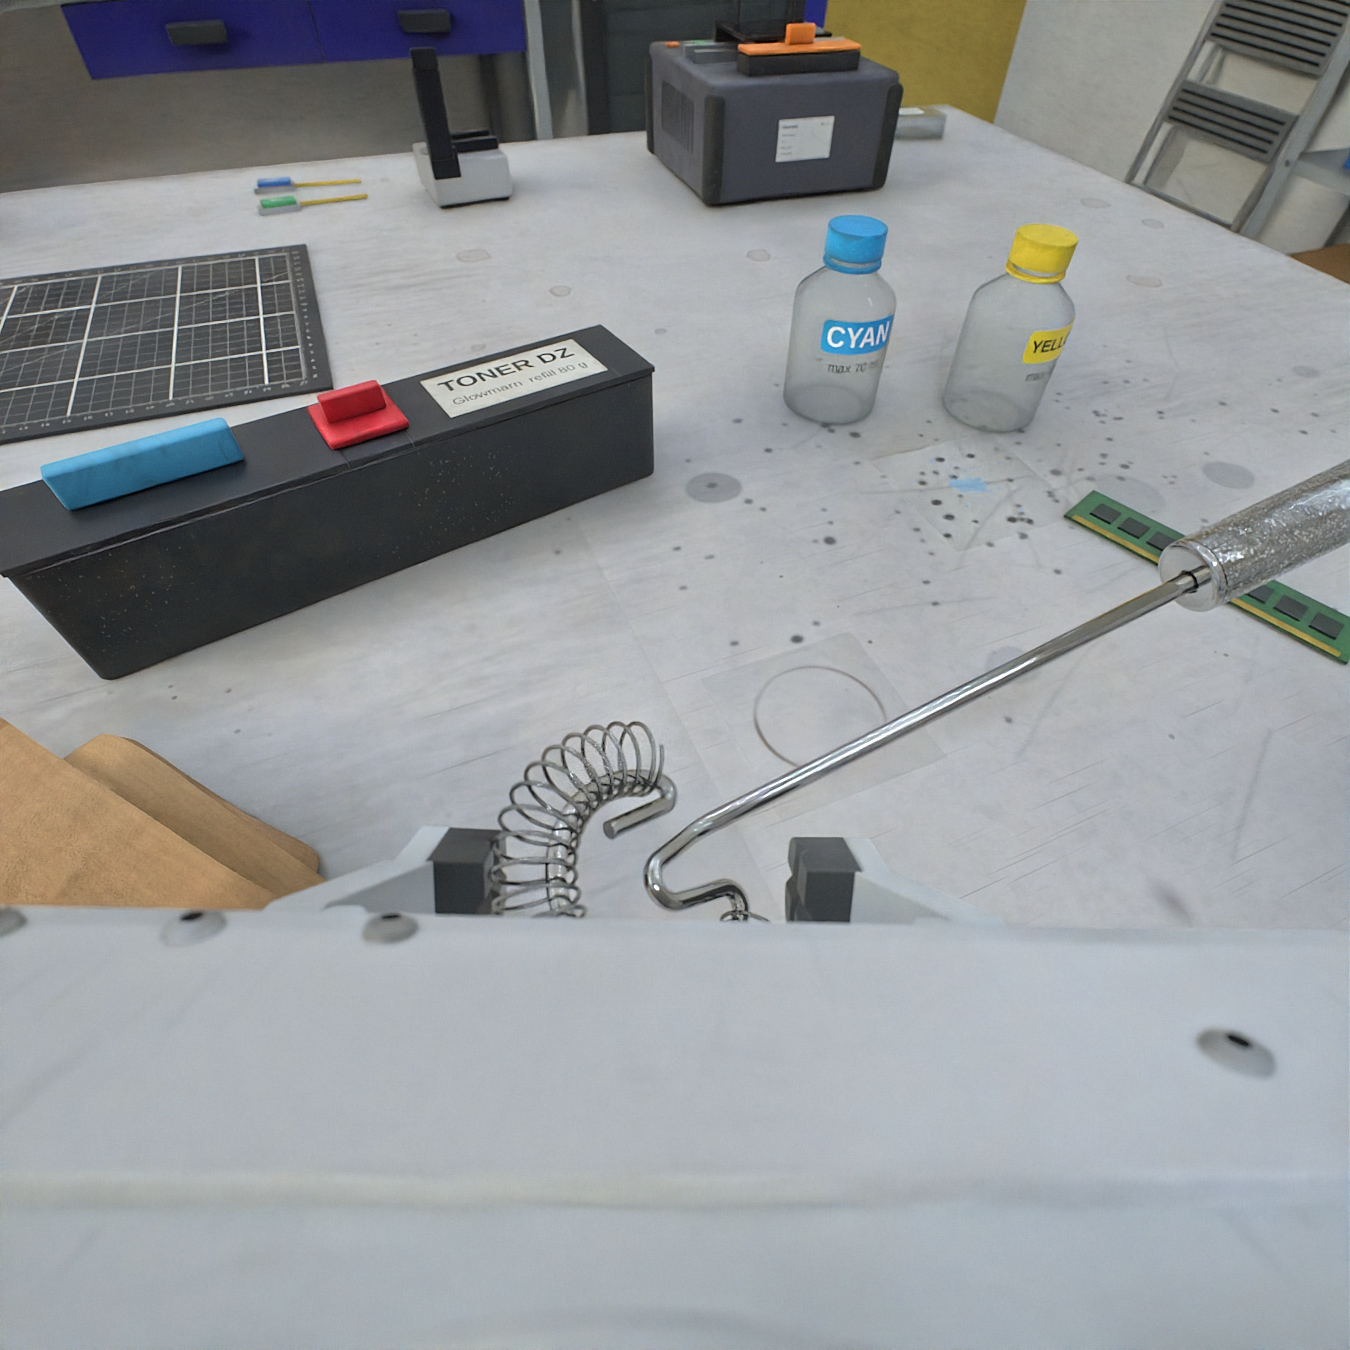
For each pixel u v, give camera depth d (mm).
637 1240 51
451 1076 62
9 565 242
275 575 296
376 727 276
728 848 249
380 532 311
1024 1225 54
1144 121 2244
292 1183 52
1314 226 1931
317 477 280
